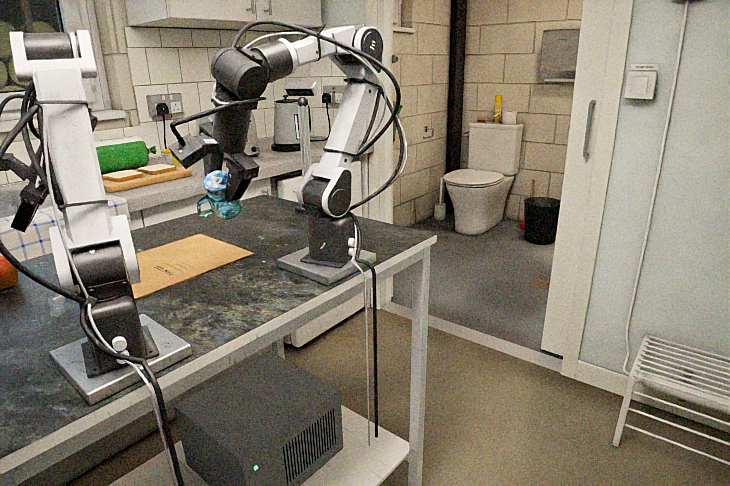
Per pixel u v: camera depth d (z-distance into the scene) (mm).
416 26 3372
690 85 1410
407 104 3484
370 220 1195
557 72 3300
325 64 2307
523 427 1689
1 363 627
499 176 3519
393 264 969
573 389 1878
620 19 1468
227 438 1094
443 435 1667
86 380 563
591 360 1882
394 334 2317
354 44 807
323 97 2290
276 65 714
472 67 3813
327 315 2264
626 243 1670
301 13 2095
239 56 682
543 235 3373
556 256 1967
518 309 2517
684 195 1508
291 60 730
